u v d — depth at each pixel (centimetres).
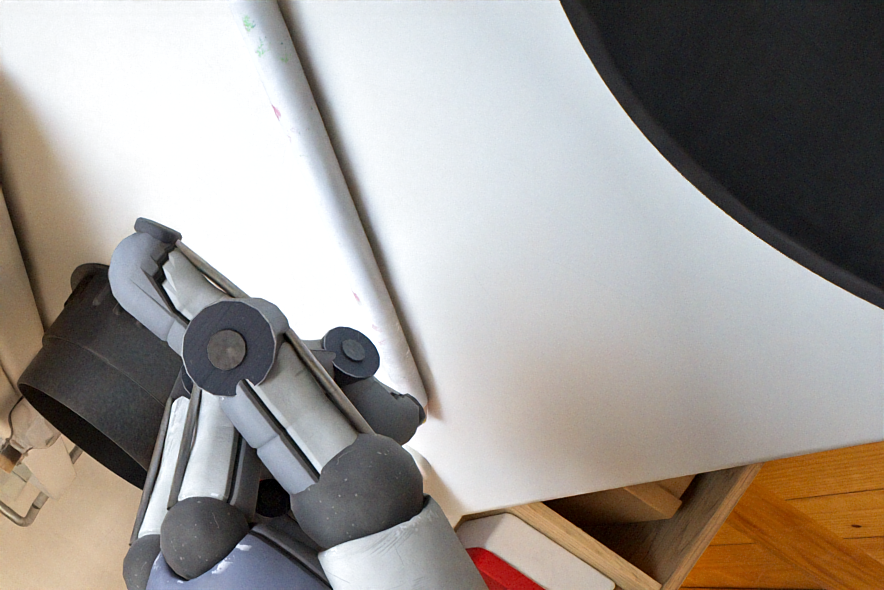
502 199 13.7
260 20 12.9
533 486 22.6
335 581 11.2
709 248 11.8
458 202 14.5
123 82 18.4
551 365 17.0
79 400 29.5
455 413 21.9
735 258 11.7
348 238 16.8
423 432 24.4
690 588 167.1
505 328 16.9
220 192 19.9
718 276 12.1
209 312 11.2
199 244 23.3
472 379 19.7
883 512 109.5
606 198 12.2
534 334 16.4
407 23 11.9
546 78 11.1
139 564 13.7
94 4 16.5
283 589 11.2
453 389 20.8
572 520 114.6
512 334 16.9
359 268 17.5
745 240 11.3
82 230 28.7
